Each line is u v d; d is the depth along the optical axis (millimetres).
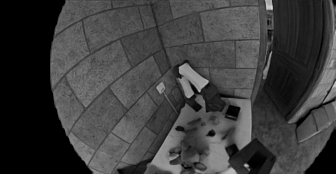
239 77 667
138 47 536
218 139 430
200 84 416
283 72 939
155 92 692
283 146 463
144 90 586
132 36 477
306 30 380
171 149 399
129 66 474
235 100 680
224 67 673
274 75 1183
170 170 255
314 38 291
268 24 4993
